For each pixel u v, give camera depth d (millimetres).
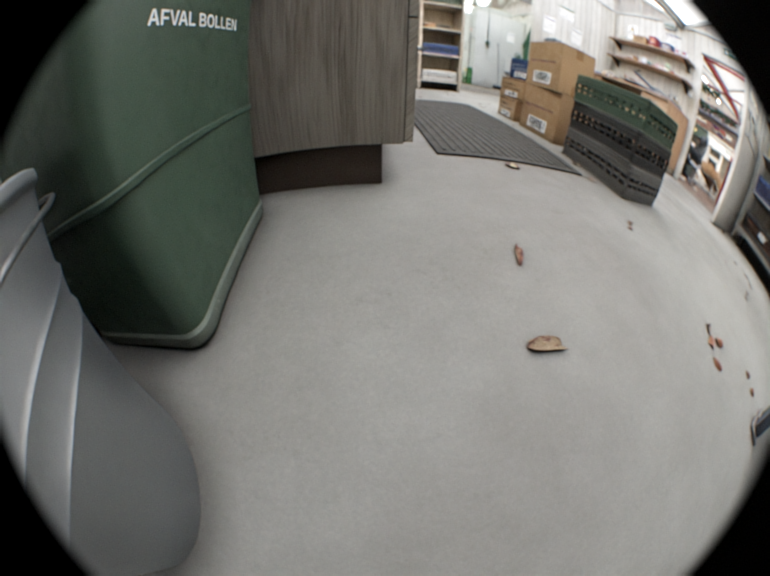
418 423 222
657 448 157
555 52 716
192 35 118
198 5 96
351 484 182
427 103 1427
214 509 144
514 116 1280
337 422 221
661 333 273
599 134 664
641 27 959
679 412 177
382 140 460
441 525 156
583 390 232
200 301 242
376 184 534
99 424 68
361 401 236
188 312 224
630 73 1748
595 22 1523
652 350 255
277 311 306
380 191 512
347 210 460
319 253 379
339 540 145
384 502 172
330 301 319
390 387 247
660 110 384
